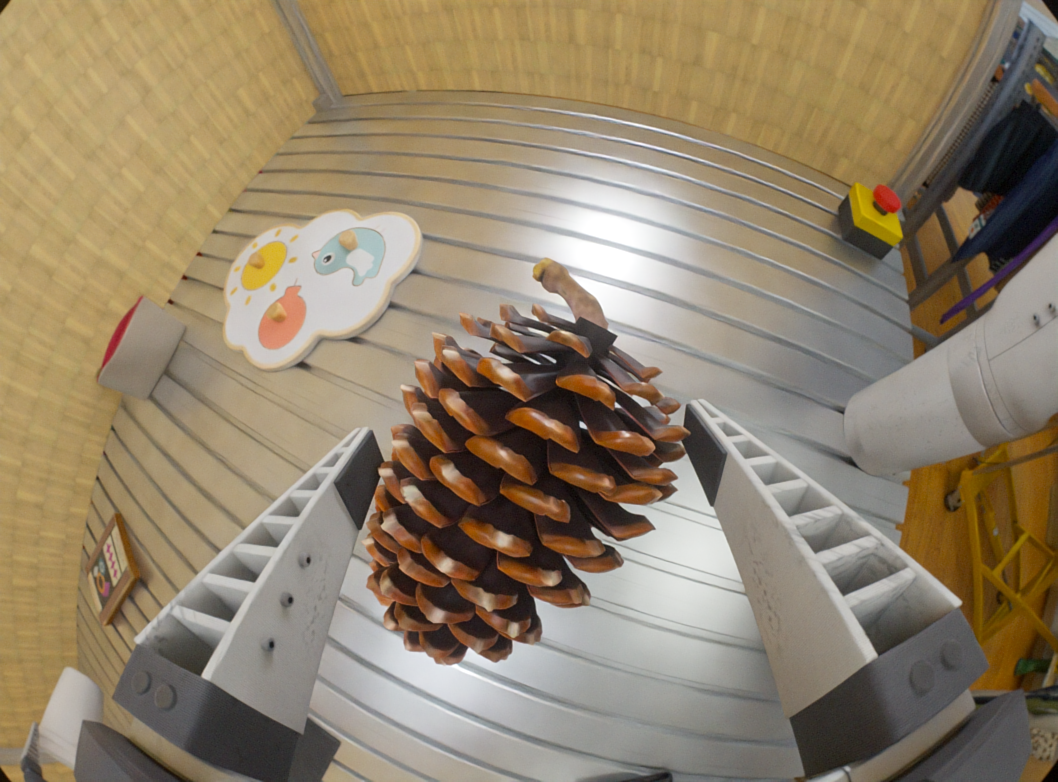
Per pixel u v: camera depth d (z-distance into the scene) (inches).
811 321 13.11
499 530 3.00
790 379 12.49
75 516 12.65
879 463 9.94
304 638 2.11
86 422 13.48
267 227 18.21
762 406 12.31
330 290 15.31
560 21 14.16
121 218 12.50
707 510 11.45
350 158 19.25
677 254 14.62
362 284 15.18
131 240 13.75
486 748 9.43
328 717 10.00
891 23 5.87
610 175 16.42
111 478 14.27
